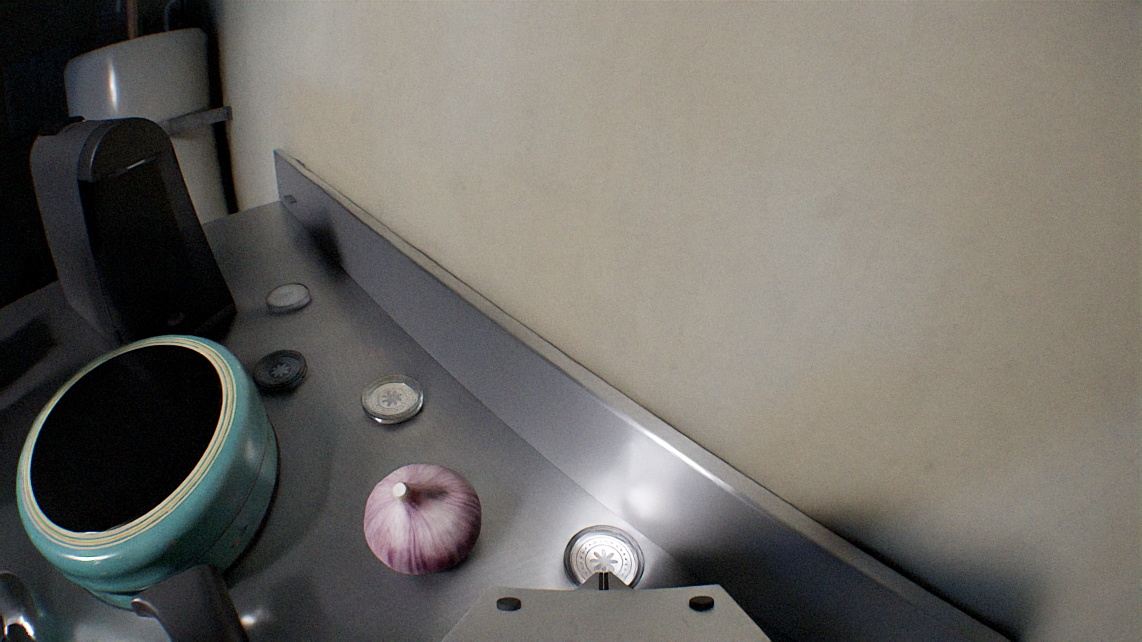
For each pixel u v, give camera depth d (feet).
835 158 0.401
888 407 0.442
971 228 0.321
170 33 2.157
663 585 0.692
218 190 3.343
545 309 0.822
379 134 1.042
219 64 2.903
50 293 1.007
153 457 0.523
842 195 0.410
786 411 0.548
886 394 0.441
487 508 0.791
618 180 0.608
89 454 0.470
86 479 0.432
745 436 0.609
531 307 0.849
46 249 4.993
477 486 0.829
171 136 2.549
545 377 0.797
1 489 0.410
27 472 0.373
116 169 0.649
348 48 1.024
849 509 0.517
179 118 2.501
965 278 0.340
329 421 0.895
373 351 1.109
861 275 0.424
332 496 0.745
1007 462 0.338
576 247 0.712
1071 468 0.271
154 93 2.242
